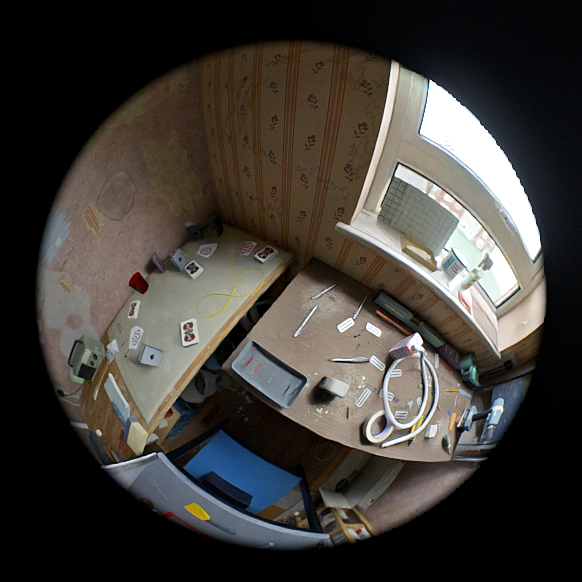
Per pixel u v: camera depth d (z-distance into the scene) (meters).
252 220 0.667
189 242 0.649
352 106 0.135
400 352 0.364
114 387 0.228
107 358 0.283
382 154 0.298
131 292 0.478
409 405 0.313
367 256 0.465
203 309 0.466
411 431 0.251
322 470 0.623
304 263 0.693
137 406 0.242
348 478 0.537
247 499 0.293
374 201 0.460
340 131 0.211
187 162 0.401
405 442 0.237
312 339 0.438
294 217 0.524
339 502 0.302
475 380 0.251
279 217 0.564
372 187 0.422
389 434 0.253
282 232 0.621
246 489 0.381
